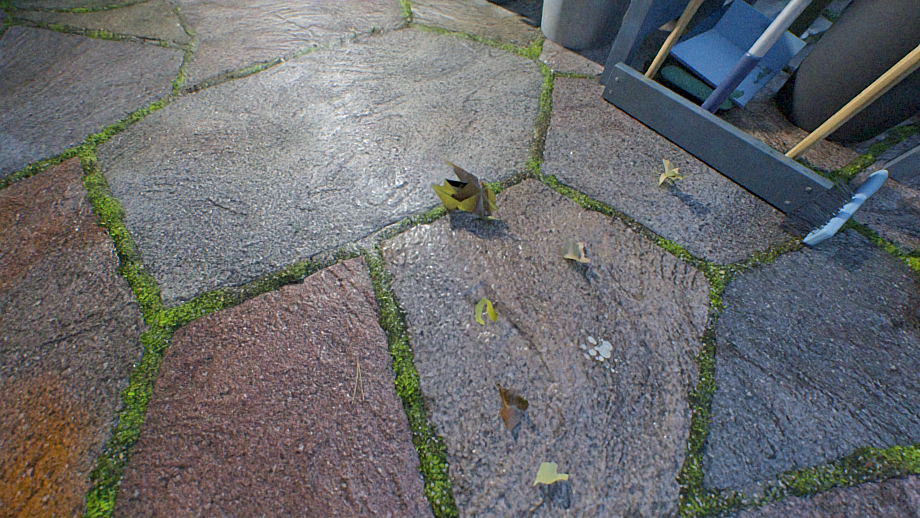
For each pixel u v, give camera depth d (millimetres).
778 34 477
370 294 485
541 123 657
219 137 634
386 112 672
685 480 374
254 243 523
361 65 746
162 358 441
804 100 635
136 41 789
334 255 515
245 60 754
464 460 386
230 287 485
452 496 371
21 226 536
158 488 373
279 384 426
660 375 434
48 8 855
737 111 685
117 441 389
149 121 654
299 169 598
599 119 669
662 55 596
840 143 642
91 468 379
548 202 568
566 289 492
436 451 386
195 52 766
